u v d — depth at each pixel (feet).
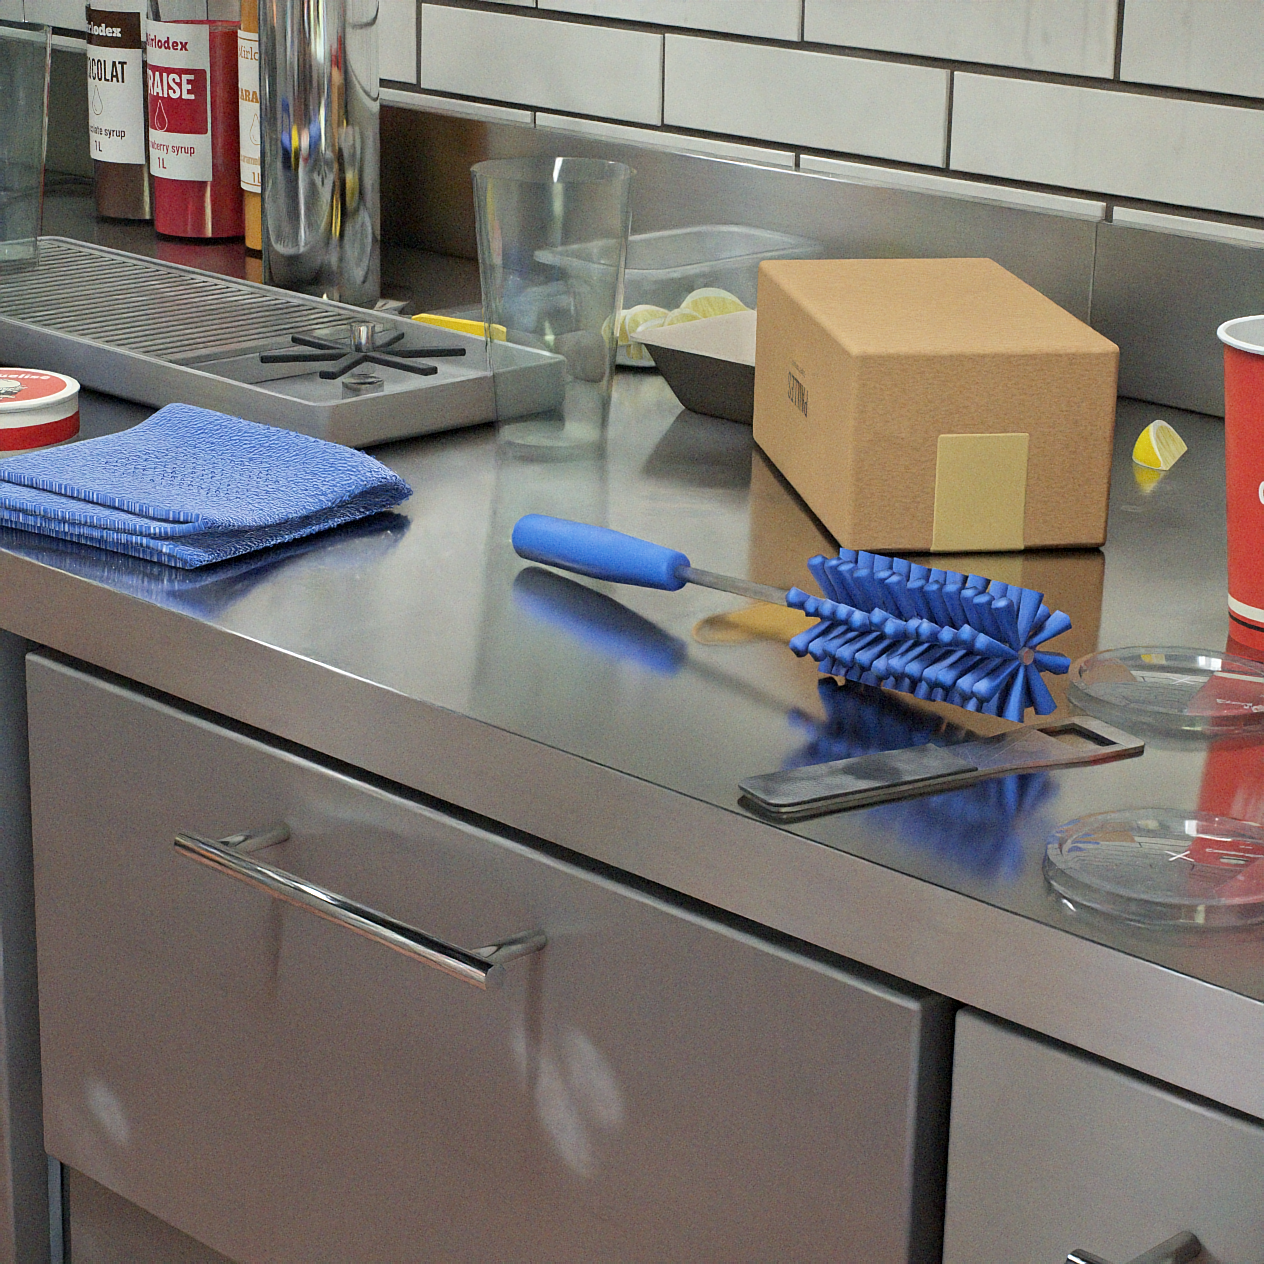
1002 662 3.956
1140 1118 3.353
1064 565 4.758
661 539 4.853
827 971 3.637
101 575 4.595
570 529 4.592
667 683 4.159
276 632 4.342
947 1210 3.587
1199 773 3.860
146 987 4.675
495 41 7.030
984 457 4.763
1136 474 5.317
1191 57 5.715
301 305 6.129
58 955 4.834
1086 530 4.828
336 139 6.279
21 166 8.291
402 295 6.501
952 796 3.761
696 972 3.796
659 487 5.164
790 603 4.138
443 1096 4.207
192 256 7.090
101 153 7.468
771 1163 3.769
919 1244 3.653
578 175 6.821
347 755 4.208
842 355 4.752
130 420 5.541
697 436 5.517
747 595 4.322
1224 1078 3.248
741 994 3.747
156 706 4.512
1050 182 6.000
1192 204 5.779
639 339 5.660
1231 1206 3.288
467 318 6.480
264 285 6.266
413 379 5.822
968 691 3.912
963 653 3.993
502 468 5.265
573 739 3.933
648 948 3.850
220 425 5.108
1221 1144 3.281
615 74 6.779
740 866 3.703
